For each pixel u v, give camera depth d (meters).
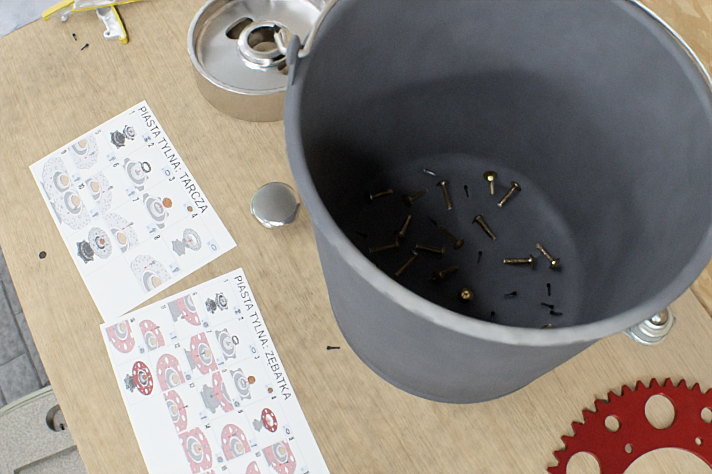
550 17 0.521
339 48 0.483
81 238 0.669
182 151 0.716
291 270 0.662
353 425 0.600
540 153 0.650
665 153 0.494
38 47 0.778
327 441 0.593
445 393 0.564
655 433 0.593
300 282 0.657
